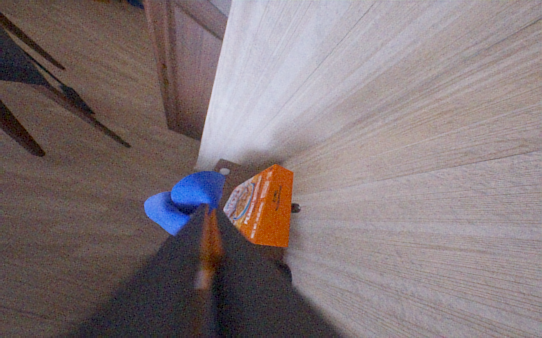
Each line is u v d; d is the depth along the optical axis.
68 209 0.674
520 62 0.245
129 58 1.492
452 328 0.171
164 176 1.017
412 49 0.311
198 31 0.523
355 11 0.266
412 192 0.274
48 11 1.237
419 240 0.232
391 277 0.236
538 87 0.214
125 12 1.958
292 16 0.280
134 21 1.962
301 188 0.590
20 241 0.557
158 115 1.292
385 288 0.235
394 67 0.347
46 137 0.771
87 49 1.249
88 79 1.098
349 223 0.344
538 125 0.196
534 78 0.222
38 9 1.191
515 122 0.215
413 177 0.285
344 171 0.444
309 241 0.413
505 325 0.149
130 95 1.239
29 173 0.667
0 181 0.608
